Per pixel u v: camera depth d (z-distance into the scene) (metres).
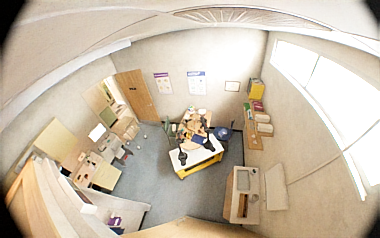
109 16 0.131
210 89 2.366
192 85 2.396
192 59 1.956
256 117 1.388
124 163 2.565
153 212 1.805
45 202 0.170
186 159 2.005
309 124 0.603
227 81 2.107
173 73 2.279
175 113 3.243
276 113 1.188
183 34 1.628
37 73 0.155
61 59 0.233
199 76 2.192
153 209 1.852
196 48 1.779
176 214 1.779
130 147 3.101
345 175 0.236
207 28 1.476
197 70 2.107
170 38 1.719
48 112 1.014
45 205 0.154
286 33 0.803
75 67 0.440
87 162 1.692
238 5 0.191
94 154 1.932
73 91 1.476
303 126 0.675
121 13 0.134
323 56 0.430
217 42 1.616
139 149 3.028
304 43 0.572
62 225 0.152
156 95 2.884
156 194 2.097
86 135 1.883
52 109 1.087
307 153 0.583
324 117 0.461
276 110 1.192
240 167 1.564
